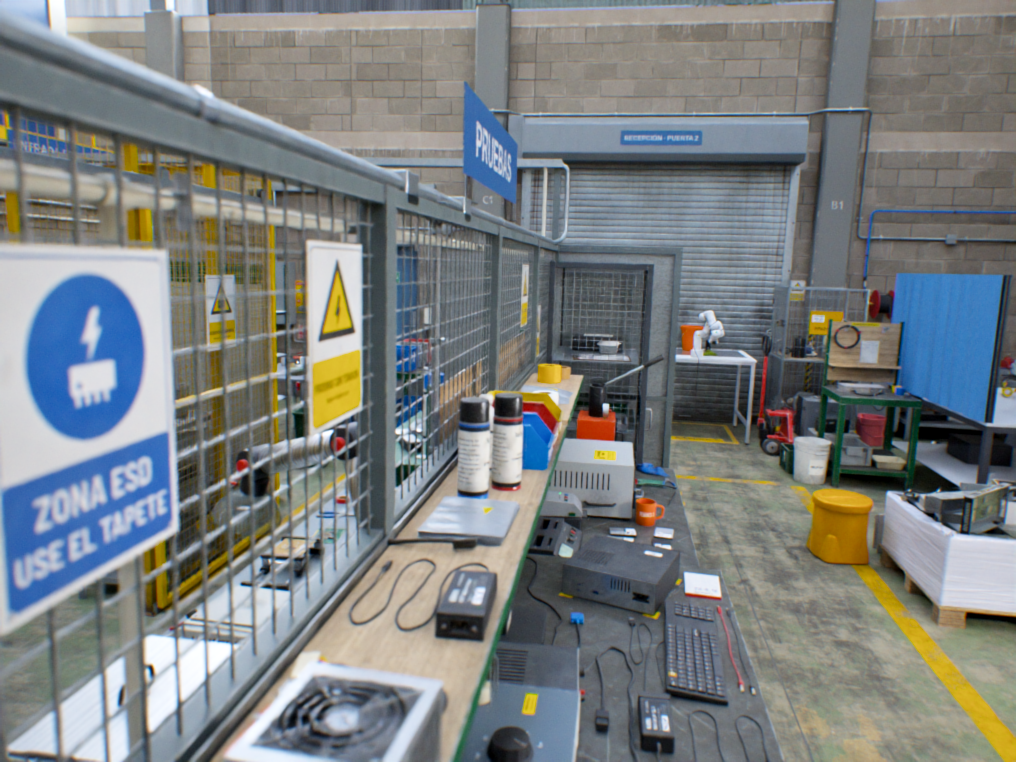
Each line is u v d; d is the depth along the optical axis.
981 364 5.316
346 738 0.647
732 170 8.566
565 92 8.777
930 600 4.219
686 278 8.824
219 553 4.448
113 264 0.587
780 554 4.826
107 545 0.598
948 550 3.852
